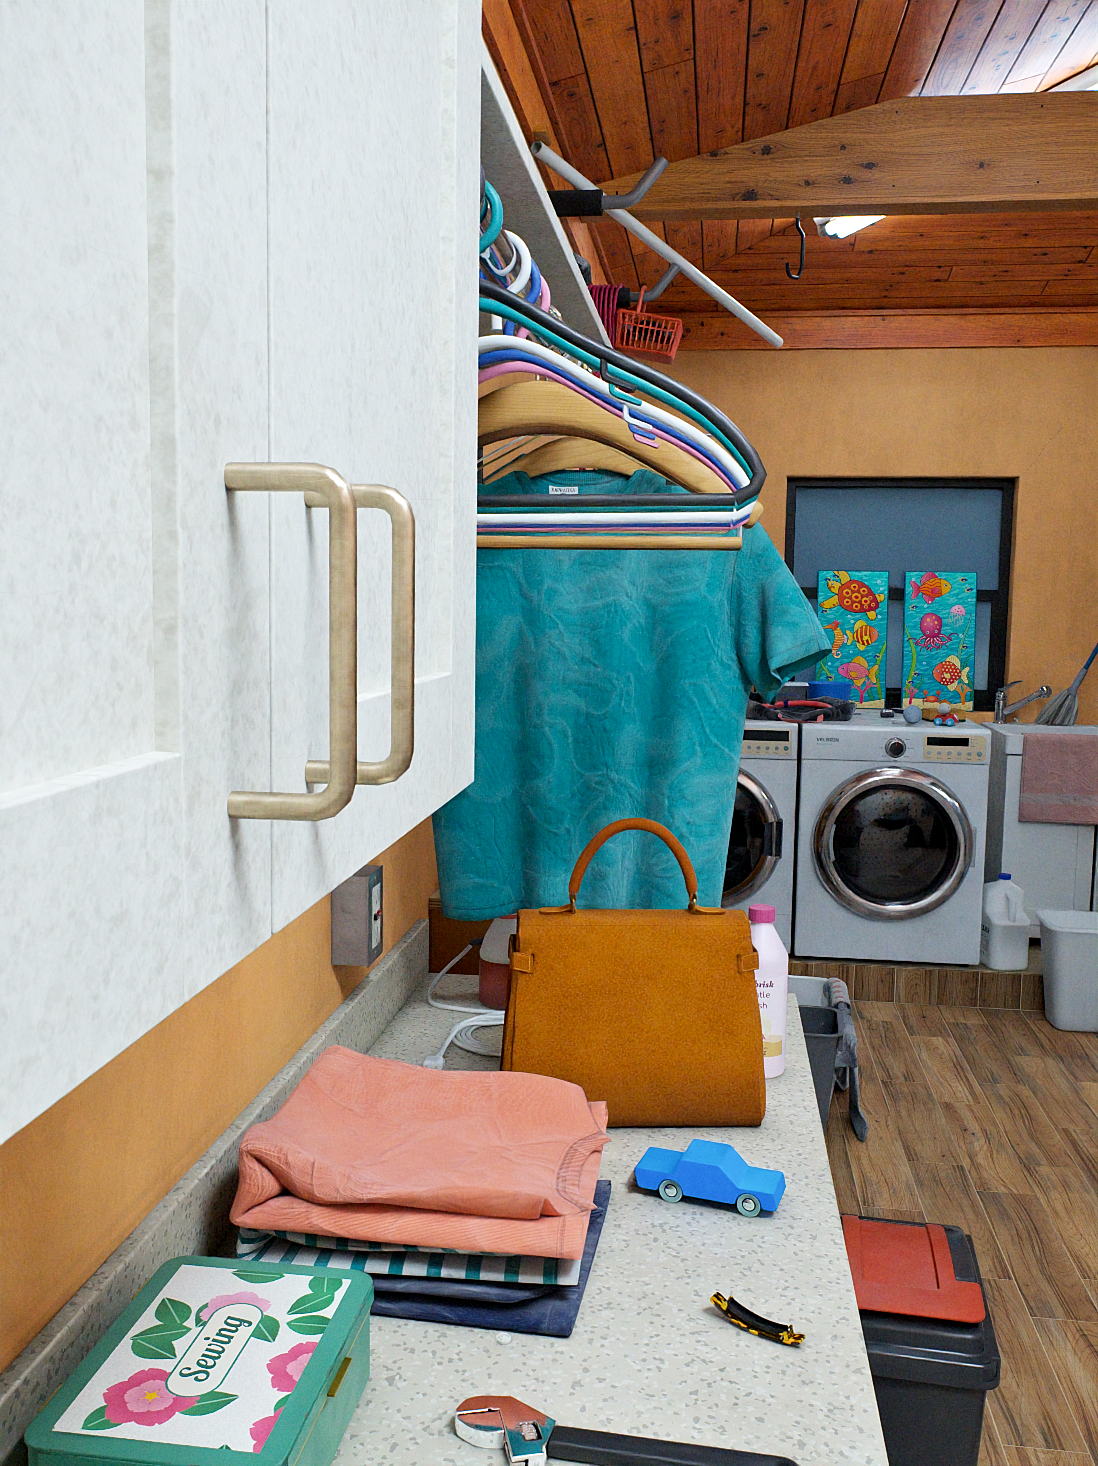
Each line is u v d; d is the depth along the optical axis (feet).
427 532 2.203
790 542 18.926
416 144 2.047
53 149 0.948
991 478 18.453
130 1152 3.558
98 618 1.038
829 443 18.459
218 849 1.235
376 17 1.797
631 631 5.663
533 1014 4.976
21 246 0.909
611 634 5.633
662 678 5.669
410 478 2.071
